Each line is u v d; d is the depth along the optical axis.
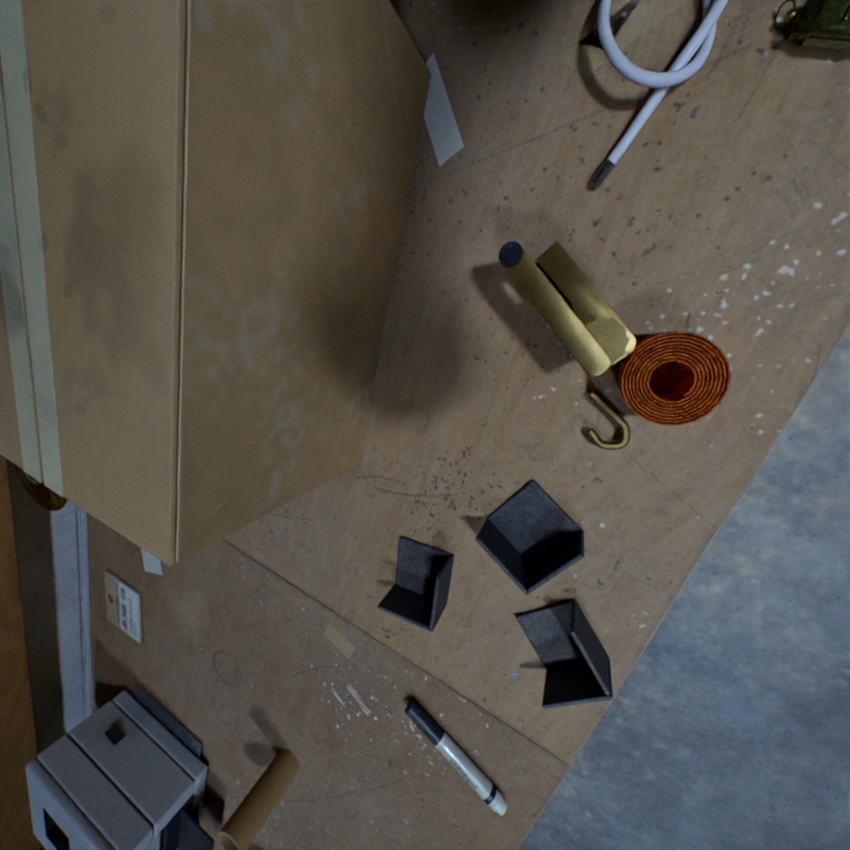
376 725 0.461
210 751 0.640
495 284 0.302
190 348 0.182
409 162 0.299
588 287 0.232
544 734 0.367
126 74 0.153
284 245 0.214
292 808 0.573
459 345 0.324
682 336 0.228
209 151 0.162
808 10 0.199
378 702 0.451
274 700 0.536
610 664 0.326
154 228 0.164
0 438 0.268
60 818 0.559
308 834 0.569
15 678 0.616
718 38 0.223
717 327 0.250
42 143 0.183
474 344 0.318
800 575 0.995
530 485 0.319
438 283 0.320
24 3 0.169
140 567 0.612
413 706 0.414
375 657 0.438
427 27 0.285
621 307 0.270
